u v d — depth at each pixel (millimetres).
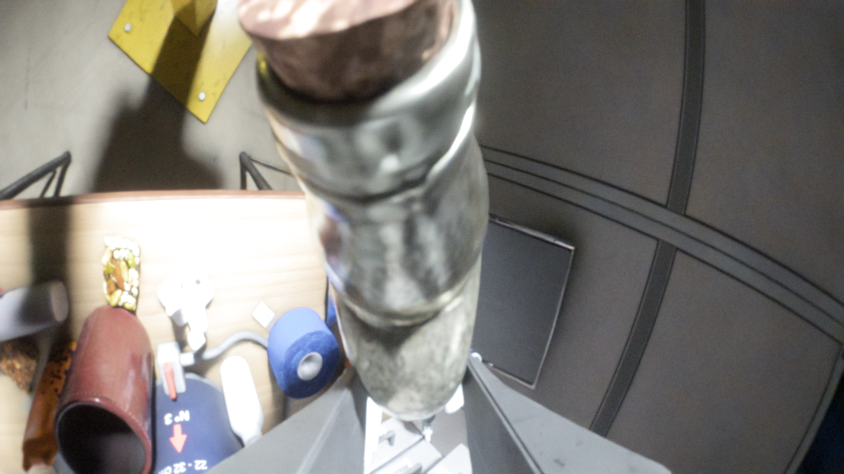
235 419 186
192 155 672
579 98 675
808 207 209
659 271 534
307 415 57
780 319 272
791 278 251
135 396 112
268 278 250
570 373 720
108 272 129
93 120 406
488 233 759
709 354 424
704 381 427
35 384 73
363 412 84
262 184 528
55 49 247
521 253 716
